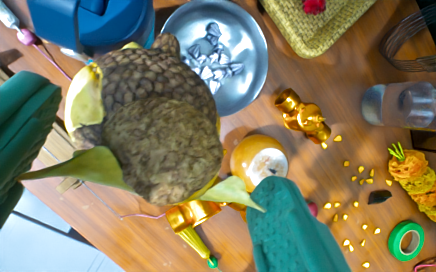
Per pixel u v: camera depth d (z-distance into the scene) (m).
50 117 0.081
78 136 0.105
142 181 0.084
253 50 0.343
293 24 0.375
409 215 0.501
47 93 0.070
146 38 0.177
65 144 0.310
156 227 0.364
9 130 0.055
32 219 0.436
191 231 0.362
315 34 0.385
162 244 0.370
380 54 0.428
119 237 0.352
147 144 0.082
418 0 0.556
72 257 0.457
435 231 0.528
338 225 0.455
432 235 0.527
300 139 0.409
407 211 0.497
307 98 0.402
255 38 0.332
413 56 0.448
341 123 0.426
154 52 0.121
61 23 0.109
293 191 0.107
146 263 0.368
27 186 0.313
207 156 0.092
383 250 0.495
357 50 0.415
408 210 0.498
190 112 0.096
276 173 0.330
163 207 0.363
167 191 0.087
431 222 0.521
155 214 0.361
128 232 0.354
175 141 0.085
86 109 0.101
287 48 0.381
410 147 0.476
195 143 0.089
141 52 0.118
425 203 0.460
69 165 0.073
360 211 0.465
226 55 0.341
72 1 0.102
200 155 0.090
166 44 0.136
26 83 0.068
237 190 0.105
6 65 0.290
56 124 0.305
